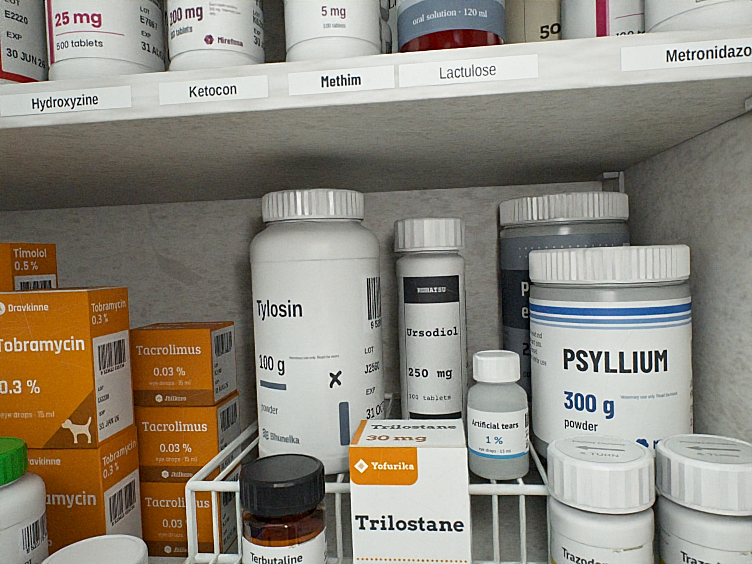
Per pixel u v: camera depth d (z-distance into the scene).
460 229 0.316
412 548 0.224
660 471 0.231
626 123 0.256
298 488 0.232
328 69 0.207
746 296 0.252
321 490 0.243
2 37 0.249
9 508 0.256
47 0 0.232
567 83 0.198
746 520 0.212
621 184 0.412
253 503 0.233
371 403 0.305
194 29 0.223
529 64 0.198
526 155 0.331
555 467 0.228
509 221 0.390
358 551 0.226
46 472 0.313
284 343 0.292
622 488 0.213
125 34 0.232
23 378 0.311
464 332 0.321
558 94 0.204
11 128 0.224
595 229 0.472
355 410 0.297
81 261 0.527
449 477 0.221
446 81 0.202
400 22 0.228
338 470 0.293
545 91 0.200
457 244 0.315
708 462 0.213
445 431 0.237
